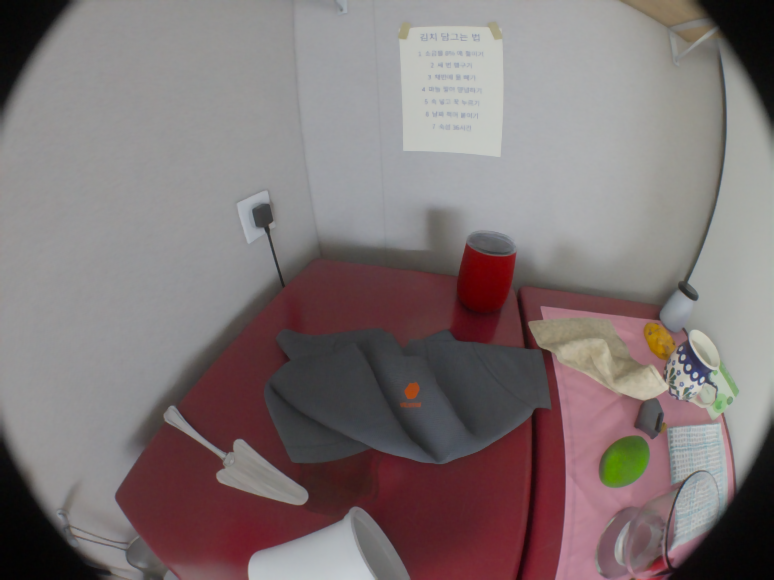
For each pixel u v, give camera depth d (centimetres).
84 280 14.3
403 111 42.7
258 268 46.4
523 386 25.7
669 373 17.3
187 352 30.8
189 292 31.1
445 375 28.0
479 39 29.8
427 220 54.6
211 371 29.0
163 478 14.1
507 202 46.4
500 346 31.6
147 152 20.0
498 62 31.4
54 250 9.7
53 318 9.6
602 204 38.2
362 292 44.4
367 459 20.4
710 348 12.5
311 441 21.2
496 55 30.7
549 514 12.3
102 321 16.8
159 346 25.7
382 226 59.0
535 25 24.1
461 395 25.6
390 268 50.9
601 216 39.5
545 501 13.7
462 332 34.9
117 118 13.8
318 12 32.8
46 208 7.8
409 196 52.8
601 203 38.2
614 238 40.4
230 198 36.6
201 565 6.9
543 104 33.1
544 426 21.0
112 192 16.6
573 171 37.6
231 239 38.5
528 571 7.9
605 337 29.2
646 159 28.4
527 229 47.8
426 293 43.3
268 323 38.0
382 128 46.0
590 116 30.2
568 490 13.7
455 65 34.5
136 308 22.1
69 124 7.4
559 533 10.1
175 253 28.0
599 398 21.5
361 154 50.5
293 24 35.2
